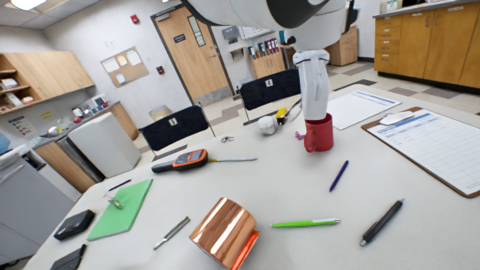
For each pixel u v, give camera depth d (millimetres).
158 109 3601
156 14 2973
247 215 319
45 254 487
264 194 443
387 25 2001
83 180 2299
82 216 554
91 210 587
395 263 235
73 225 525
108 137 2183
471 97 1436
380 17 2046
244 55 3662
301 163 493
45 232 1386
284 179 464
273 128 671
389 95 636
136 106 3766
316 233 317
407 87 1964
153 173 716
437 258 220
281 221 364
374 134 483
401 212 291
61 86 2557
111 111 3248
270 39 3452
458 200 270
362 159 428
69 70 2802
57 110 2657
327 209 351
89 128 2084
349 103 677
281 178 471
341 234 299
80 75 3021
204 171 613
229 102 3697
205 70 3666
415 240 249
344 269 253
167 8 3009
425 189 307
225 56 3608
